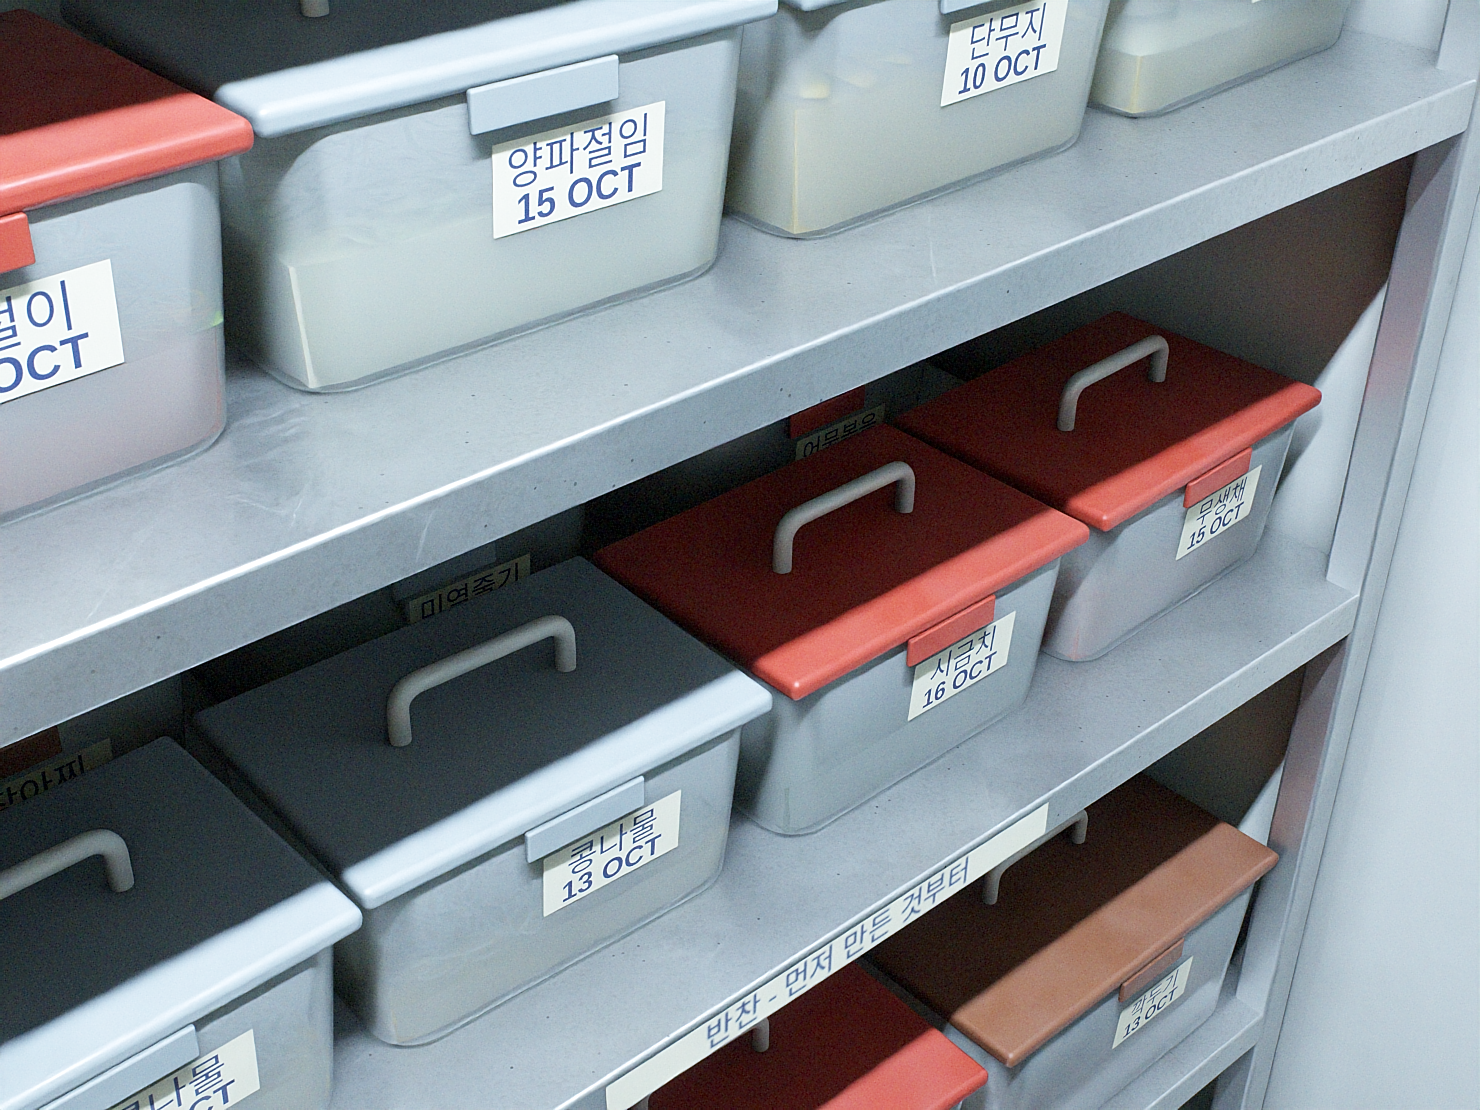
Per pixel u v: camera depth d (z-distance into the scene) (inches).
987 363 61.26
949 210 36.81
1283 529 54.62
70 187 24.62
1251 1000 60.06
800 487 45.84
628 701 38.61
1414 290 46.92
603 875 38.31
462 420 29.47
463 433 29.13
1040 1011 51.16
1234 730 58.78
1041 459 47.16
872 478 43.56
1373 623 52.62
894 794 44.15
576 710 38.33
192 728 45.80
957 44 35.28
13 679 24.18
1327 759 54.46
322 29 29.37
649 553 43.27
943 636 42.04
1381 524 50.25
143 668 25.46
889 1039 50.24
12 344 25.23
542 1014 38.24
